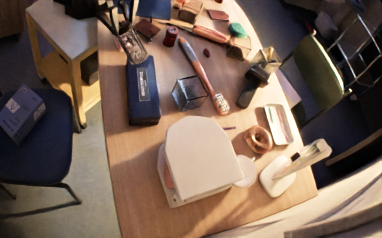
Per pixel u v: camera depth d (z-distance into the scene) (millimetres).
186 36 1001
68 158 916
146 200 686
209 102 889
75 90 1092
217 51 1013
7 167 804
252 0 2644
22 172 823
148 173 722
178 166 605
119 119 768
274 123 931
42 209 1196
